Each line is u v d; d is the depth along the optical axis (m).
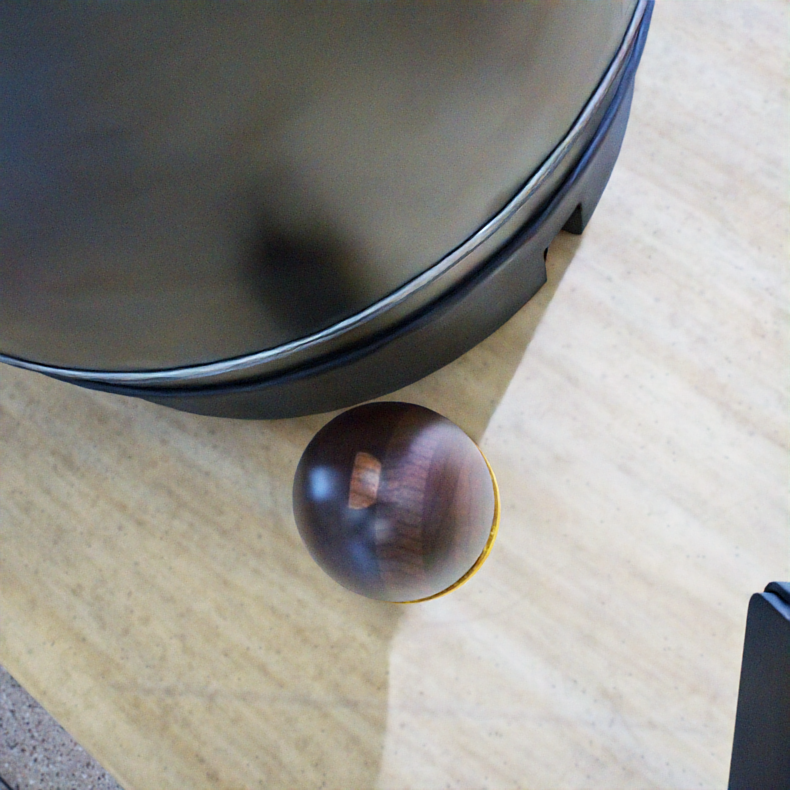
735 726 0.115
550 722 0.243
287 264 0.166
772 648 0.106
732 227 0.261
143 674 0.270
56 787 1.164
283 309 0.182
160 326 0.176
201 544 0.275
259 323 0.185
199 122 0.123
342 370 0.228
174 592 0.273
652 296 0.262
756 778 0.108
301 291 0.178
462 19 0.136
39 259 0.144
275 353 0.199
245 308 0.177
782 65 0.268
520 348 0.267
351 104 0.135
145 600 0.275
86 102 0.112
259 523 0.272
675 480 0.250
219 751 0.260
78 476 0.288
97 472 0.287
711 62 0.273
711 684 0.237
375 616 0.259
